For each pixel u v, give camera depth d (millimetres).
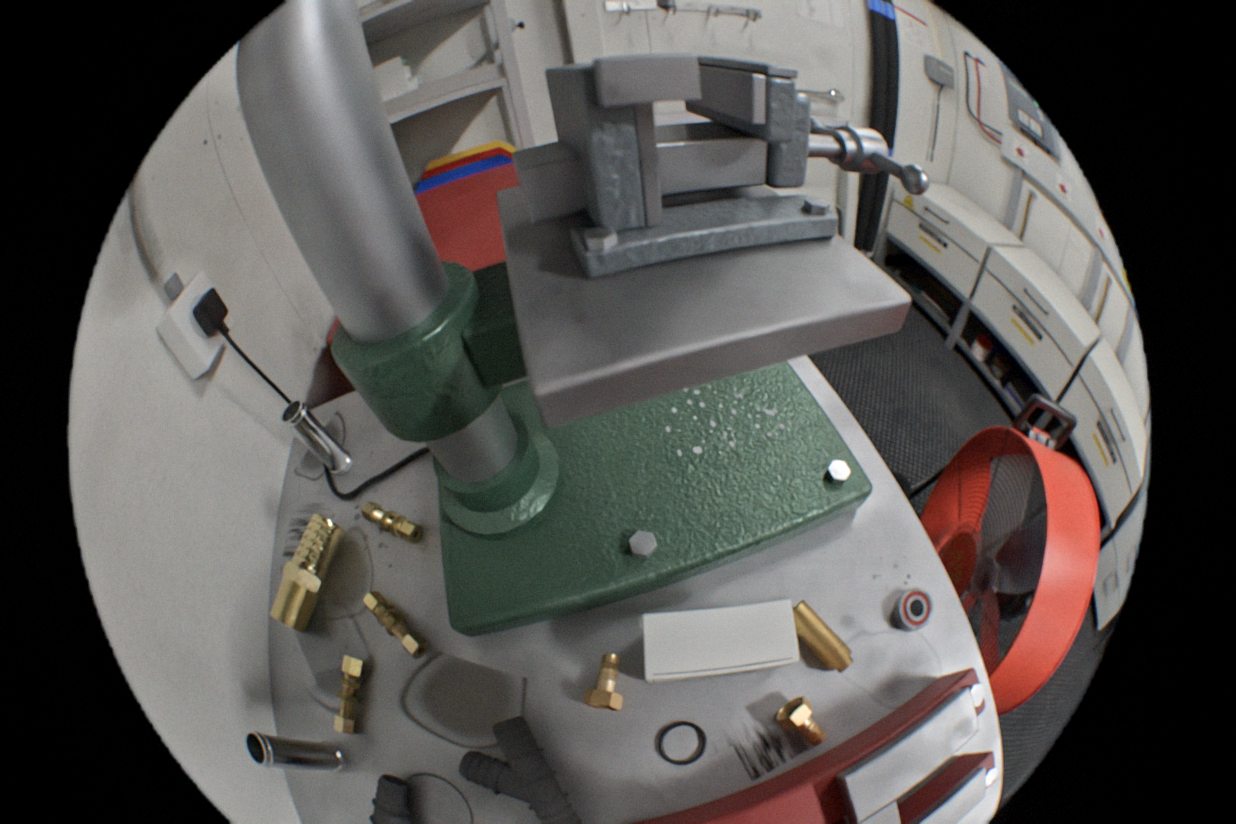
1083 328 738
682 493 307
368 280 145
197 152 201
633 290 148
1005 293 1083
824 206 150
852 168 175
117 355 141
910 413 1378
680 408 355
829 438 318
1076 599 281
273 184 99
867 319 137
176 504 220
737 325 131
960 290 1358
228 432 326
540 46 875
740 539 280
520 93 675
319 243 124
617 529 296
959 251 1269
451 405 199
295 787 189
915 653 230
